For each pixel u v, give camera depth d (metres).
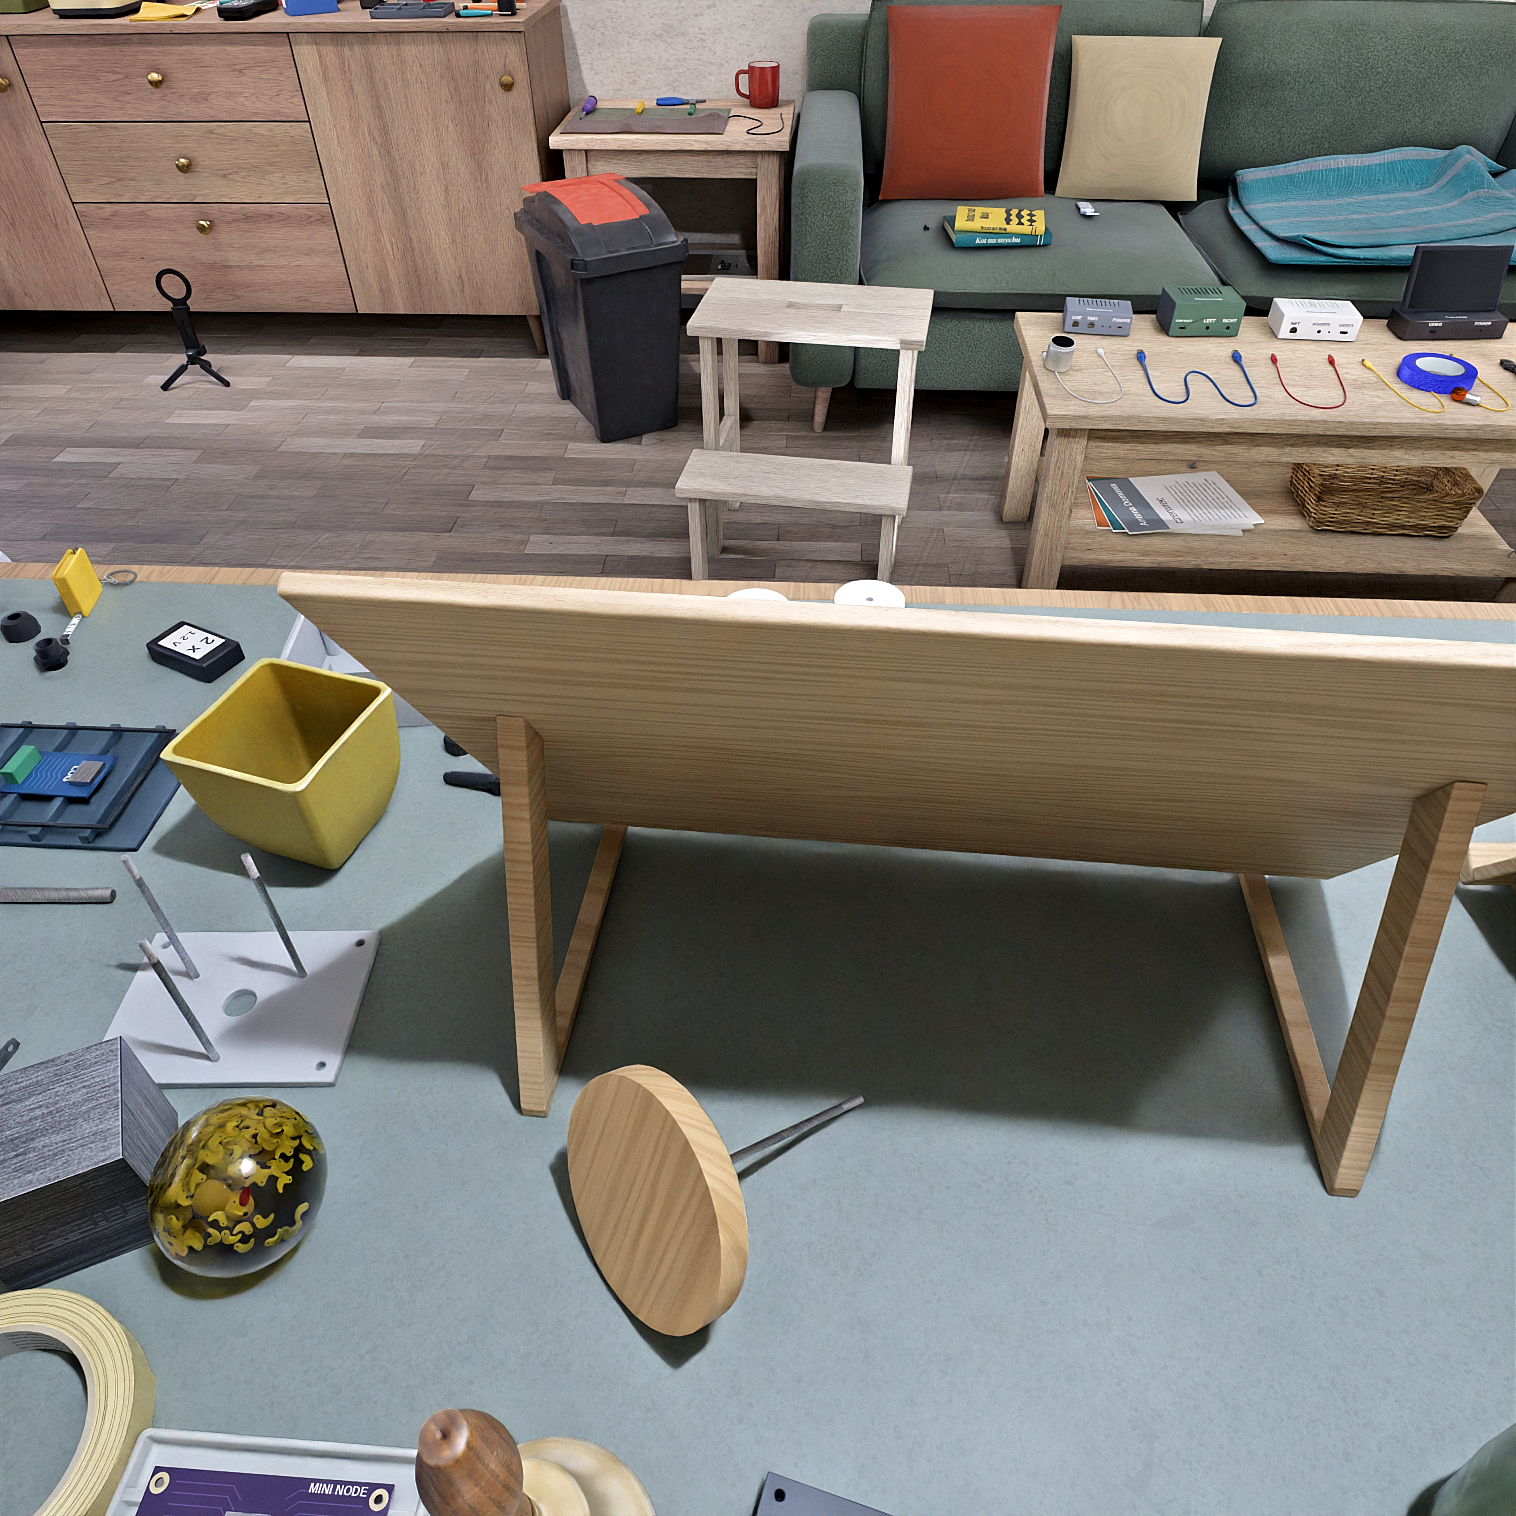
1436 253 1.934
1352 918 0.580
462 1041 0.527
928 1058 0.519
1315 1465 0.392
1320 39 2.464
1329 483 2.173
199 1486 0.378
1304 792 0.425
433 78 2.506
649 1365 0.419
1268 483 2.174
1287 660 0.298
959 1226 0.459
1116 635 0.299
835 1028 0.532
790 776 0.475
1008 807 0.494
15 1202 0.406
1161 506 2.083
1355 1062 0.451
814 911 0.587
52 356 3.028
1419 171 2.563
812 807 0.531
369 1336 0.427
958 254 2.329
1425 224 2.367
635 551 2.238
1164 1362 0.418
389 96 2.536
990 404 2.749
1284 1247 0.451
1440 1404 0.406
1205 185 2.809
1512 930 0.573
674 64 2.839
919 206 2.560
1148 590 2.122
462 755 0.681
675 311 2.455
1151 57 2.432
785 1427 0.403
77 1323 0.413
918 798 0.493
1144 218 2.500
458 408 2.751
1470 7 2.447
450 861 0.615
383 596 0.317
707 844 0.624
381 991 0.549
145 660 0.757
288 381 2.884
